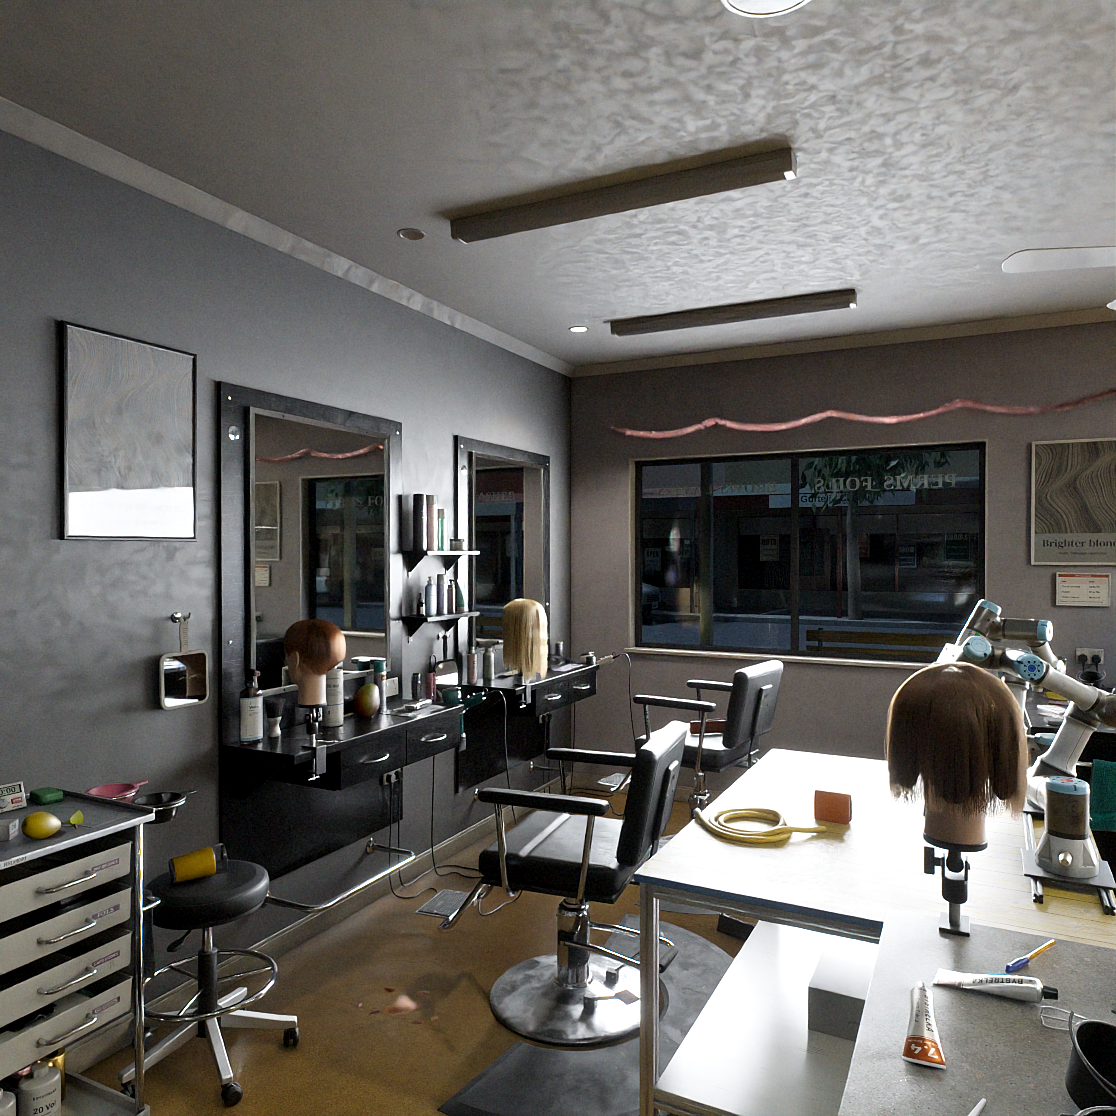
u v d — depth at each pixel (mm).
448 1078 2358
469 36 1888
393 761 3170
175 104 2174
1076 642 4077
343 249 3215
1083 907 1782
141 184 2544
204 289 2773
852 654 4635
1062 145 2394
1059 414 4101
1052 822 1925
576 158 2473
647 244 3163
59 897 1859
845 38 1895
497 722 4464
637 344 4685
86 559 2407
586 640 5272
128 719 2529
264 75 2042
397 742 3192
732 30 1866
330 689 3108
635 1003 2702
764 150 2424
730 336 4511
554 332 4429
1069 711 2041
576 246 3184
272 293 3042
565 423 5235
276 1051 2486
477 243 3153
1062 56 1964
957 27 1856
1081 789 1896
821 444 4613
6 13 1807
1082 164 2511
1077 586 4061
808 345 4609
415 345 3823
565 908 2754
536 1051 2466
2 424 2197
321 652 2705
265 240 2993
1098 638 4036
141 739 2569
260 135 2336
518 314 4094
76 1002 1938
